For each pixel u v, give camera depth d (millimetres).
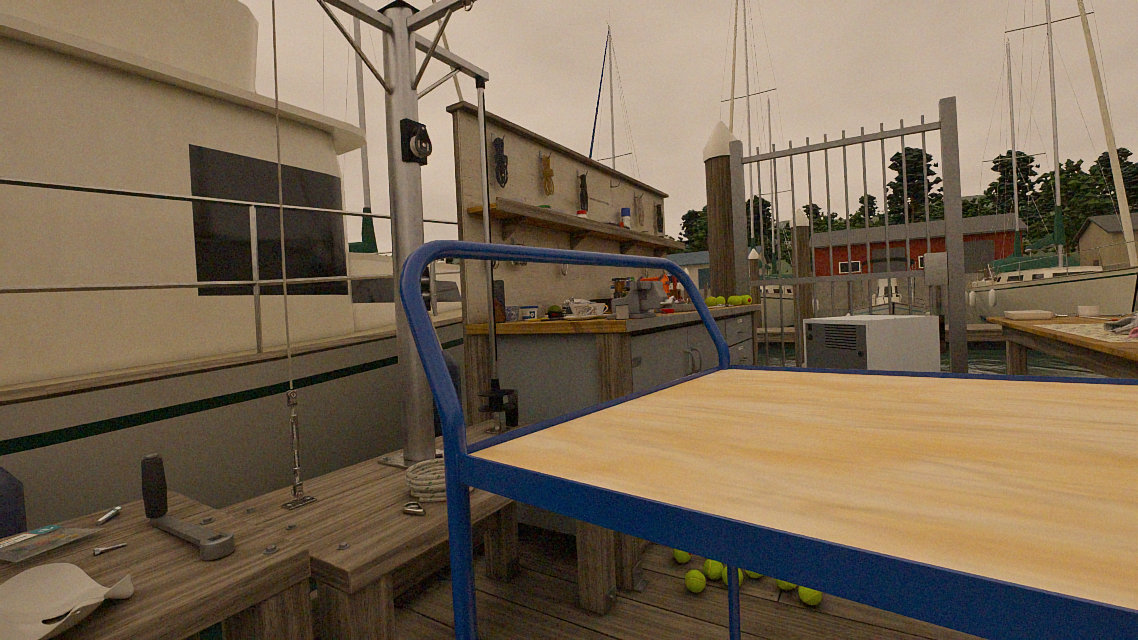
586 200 2679
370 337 2642
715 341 878
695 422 507
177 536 760
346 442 2760
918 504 284
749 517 281
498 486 383
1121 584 194
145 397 1761
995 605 193
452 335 3319
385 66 1319
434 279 1292
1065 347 1696
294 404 1057
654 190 3532
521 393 1865
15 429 1473
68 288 1624
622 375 1608
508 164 2175
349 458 2842
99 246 2110
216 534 708
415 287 454
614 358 1612
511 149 2197
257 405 2157
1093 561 212
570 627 1443
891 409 515
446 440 415
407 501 1054
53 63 2006
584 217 2491
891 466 348
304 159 2966
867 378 705
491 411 1570
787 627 1389
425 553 1431
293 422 1058
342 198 3222
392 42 1301
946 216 2920
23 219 1903
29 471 1536
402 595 1594
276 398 2229
